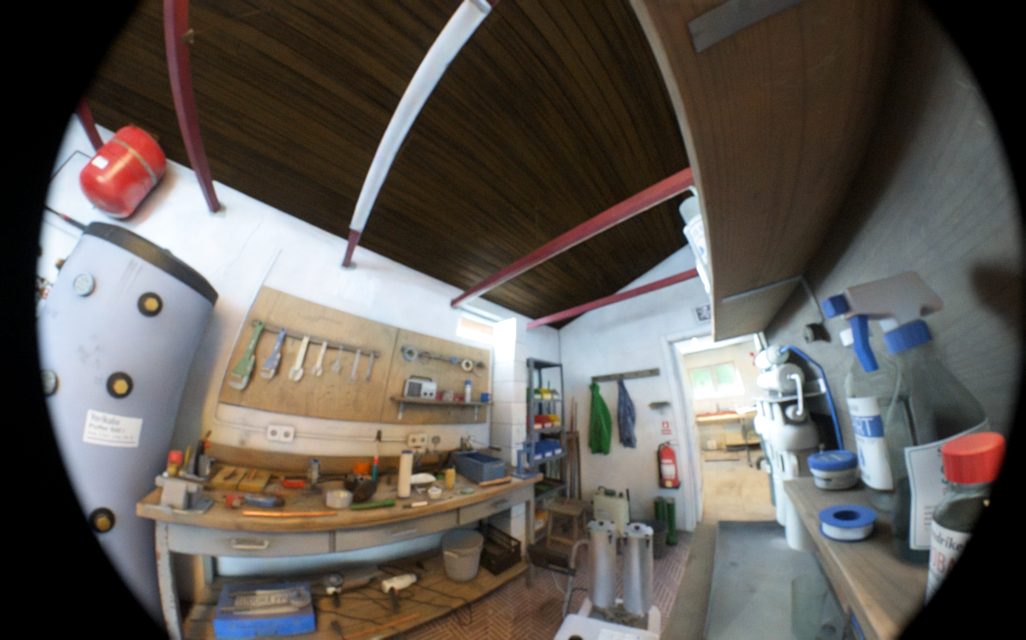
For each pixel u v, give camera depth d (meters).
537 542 1.641
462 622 0.724
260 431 0.816
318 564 0.718
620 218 1.093
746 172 0.160
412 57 0.810
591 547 0.858
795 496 0.160
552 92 1.098
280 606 0.332
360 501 0.749
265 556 0.351
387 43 0.724
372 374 1.419
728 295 0.395
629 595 0.661
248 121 0.701
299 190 1.125
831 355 0.254
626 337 2.713
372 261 1.664
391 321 1.660
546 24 0.805
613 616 0.657
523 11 0.742
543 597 0.964
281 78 0.639
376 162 0.741
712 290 0.379
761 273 0.314
